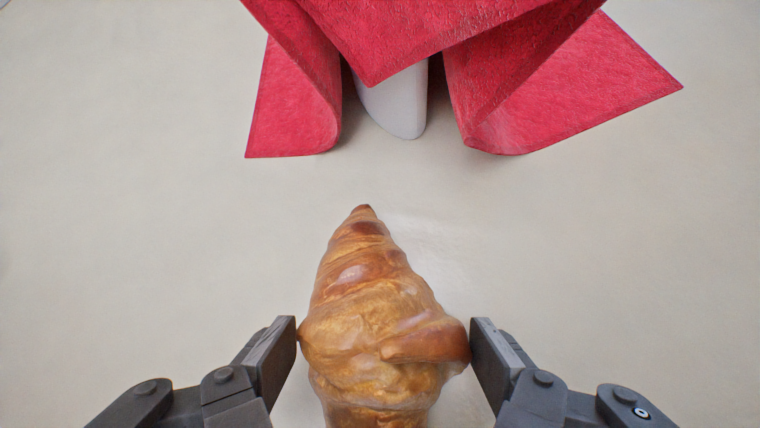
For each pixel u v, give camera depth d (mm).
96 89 257
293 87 227
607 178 174
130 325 178
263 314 171
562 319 151
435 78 216
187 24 274
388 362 100
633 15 214
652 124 183
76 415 163
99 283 190
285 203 195
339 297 123
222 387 81
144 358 170
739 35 197
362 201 188
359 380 107
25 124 253
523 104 196
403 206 184
